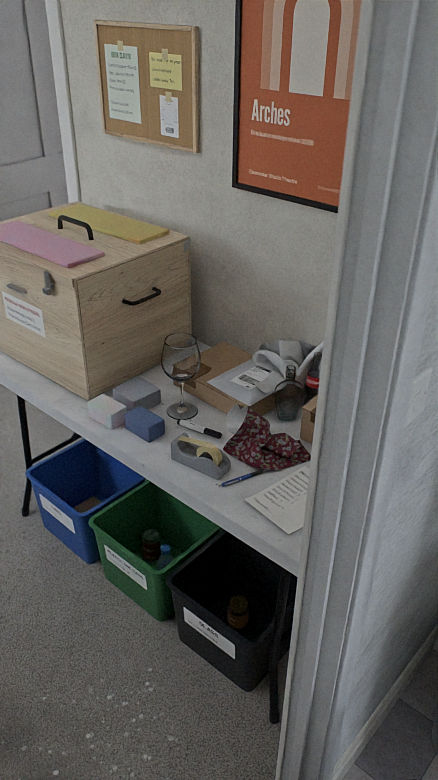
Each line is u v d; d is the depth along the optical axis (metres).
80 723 1.816
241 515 1.479
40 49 3.120
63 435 2.964
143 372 2.016
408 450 1.119
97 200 2.293
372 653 1.485
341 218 0.866
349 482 1.064
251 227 1.860
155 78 1.862
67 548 2.375
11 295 1.911
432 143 0.751
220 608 2.148
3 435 2.960
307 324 1.864
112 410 1.748
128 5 1.838
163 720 1.825
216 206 1.919
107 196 2.246
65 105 2.181
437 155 0.757
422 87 0.732
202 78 1.765
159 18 1.782
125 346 1.900
